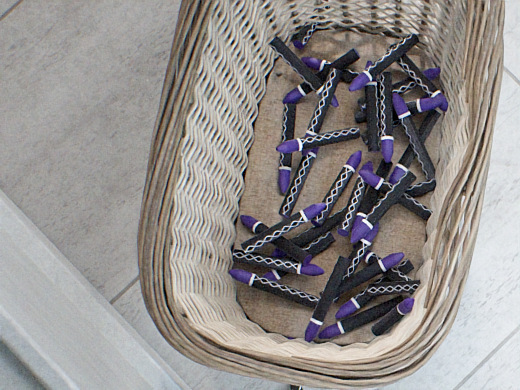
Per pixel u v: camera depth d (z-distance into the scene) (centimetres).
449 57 152.8
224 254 152.3
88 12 163.4
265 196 156.8
